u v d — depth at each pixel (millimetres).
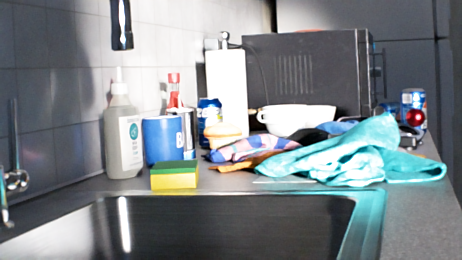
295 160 1072
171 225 967
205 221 954
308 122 1842
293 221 922
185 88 1746
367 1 2717
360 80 2016
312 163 1034
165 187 1031
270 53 2075
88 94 1204
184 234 963
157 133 1277
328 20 2766
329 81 2039
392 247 625
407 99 1575
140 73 1448
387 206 816
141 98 1451
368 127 1123
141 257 981
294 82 2066
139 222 980
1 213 768
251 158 1263
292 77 2066
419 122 1427
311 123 1843
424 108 1578
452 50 3432
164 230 970
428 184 951
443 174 978
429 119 2707
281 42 2062
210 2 1992
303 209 918
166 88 1606
